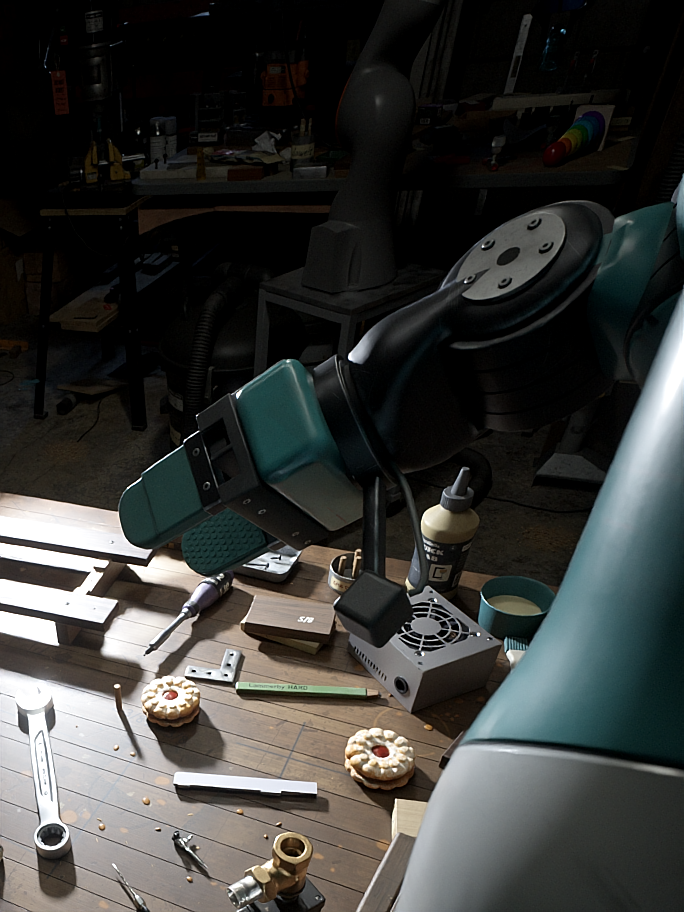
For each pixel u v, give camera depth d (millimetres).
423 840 144
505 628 886
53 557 1142
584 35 3234
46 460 3238
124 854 759
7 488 3112
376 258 2012
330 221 2012
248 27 2726
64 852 763
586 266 278
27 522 1123
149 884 732
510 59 3391
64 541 1075
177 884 728
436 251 3808
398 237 3899
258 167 2400
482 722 138
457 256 3782
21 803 821
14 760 866
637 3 3105
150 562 1101
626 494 114
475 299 299
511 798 119
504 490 2655
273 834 753
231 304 2453
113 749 859
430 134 2450
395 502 2591
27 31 4196
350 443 340
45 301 3197
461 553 904
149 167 2631
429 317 312
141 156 2816
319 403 343
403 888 154
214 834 762
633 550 110
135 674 940
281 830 755
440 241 3772
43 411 3529
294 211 2406
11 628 1035
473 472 2684
